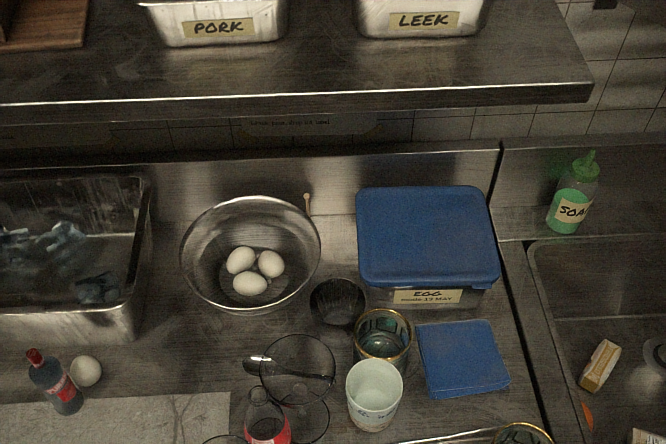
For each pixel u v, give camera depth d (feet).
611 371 4.077
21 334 3.071
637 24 3.014
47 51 2.138
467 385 3.062
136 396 3.085
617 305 4.237
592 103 3.377
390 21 2.087
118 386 3.119
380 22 2.090
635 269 3.915
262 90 2.000
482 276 3.106
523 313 3.369
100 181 3.363
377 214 3.379
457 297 3.265
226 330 3.315
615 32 3.041
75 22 2.196
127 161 3.427
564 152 3.511
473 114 3.391
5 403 3.069
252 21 2.061
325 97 2.005
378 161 3.489
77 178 3.348
